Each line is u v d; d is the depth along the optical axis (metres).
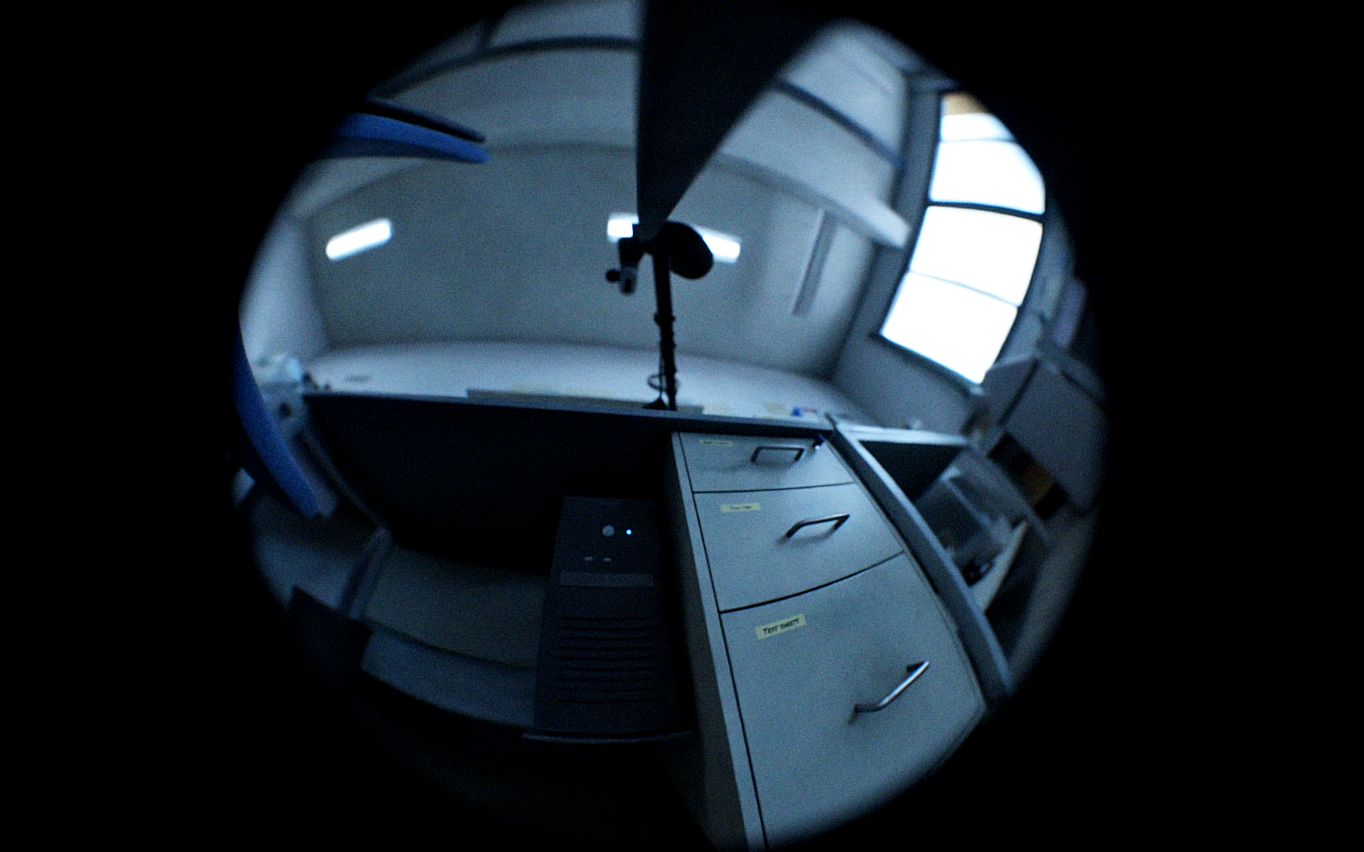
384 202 1.134
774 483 0.397
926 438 0.640
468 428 0.412
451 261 1.843
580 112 1.041
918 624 0.183
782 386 2.732
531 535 0.687
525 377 1.913
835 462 0.475
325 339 1.632
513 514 0.606
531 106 0.911
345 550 0.478
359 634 0.195
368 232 1.063
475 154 0.205
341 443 0.370
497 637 0.496
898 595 0.226
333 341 1.789
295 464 0.097
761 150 1.351
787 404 2.347
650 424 0.460
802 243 2.211
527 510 0.597
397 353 1.929
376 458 0.423
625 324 2.660
